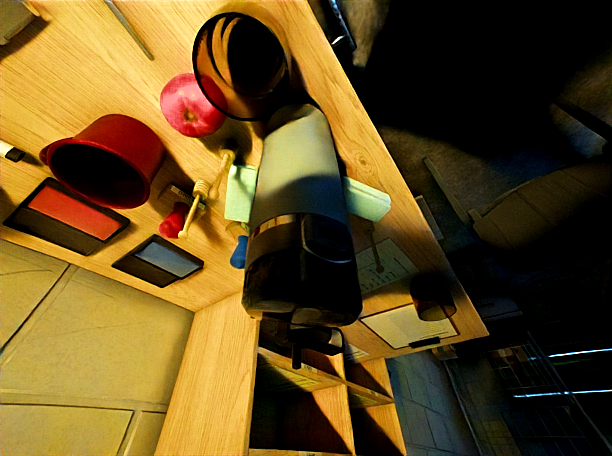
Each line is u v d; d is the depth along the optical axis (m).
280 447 0.715
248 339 0.517
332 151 0.255
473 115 1.268
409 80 1.143
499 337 2.215
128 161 0.273
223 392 0.481
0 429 0.404
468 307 0.726
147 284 0.586
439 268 0.581
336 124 0.334
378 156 0.370
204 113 0.263
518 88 1.191
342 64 1.089
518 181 1.572
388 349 0.954
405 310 0.717
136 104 0.309
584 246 0.732
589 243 0.729
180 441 0.480
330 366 0.753
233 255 0.417
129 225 0.451
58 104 0.308
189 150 0.353
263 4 0.248
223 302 0.637
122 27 0.259
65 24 0.259
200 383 0.530
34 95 0.302
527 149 1.417
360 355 0.985
